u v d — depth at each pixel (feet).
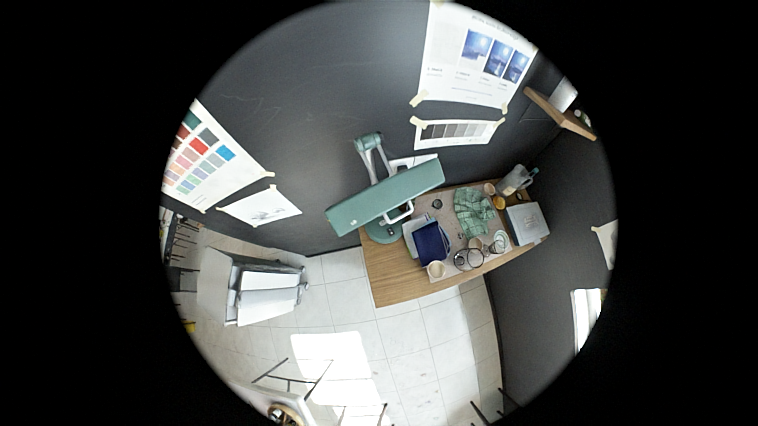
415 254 1.771
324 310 3.956
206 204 0.939
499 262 1.727
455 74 0.633
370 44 0.428
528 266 2.360
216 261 1.688
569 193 1.264
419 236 1.764
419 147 1.301
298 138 0.873
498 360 3.039
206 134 0.443
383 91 0.726
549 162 1.496
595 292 0.907
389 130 1.053
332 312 3.942
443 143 1.298
